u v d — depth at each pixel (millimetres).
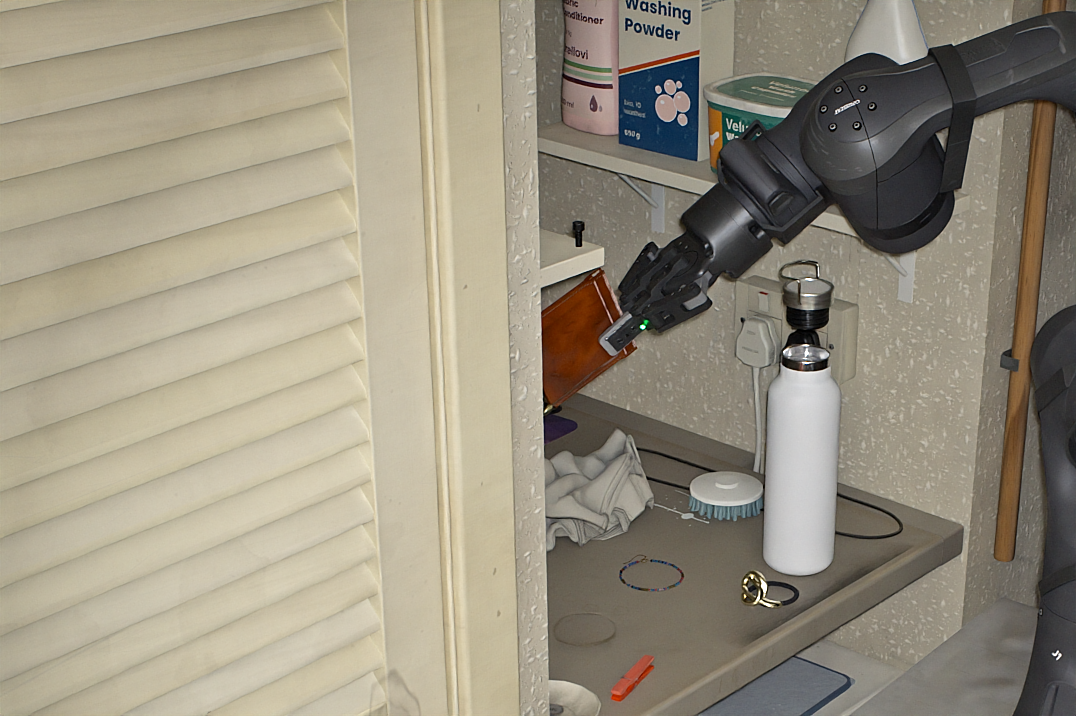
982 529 2335
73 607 1379
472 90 1473
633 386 2545
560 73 2436
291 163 1408
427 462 1580
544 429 2493
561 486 2237
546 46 2434
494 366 1579
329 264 1452
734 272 1896
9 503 1308
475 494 1607
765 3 2226
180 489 1412
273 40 1355
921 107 1747
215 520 1444
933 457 2306
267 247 1398
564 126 2325
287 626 1522
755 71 2265
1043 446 1860
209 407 1401
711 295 2417
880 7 2025
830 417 2106
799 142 1869
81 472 1346
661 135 2235
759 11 2234
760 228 1886
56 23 1231
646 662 1994
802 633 2108
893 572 2215
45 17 1228
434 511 1603
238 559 1469
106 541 1367
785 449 2115
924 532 2288
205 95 1333
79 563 1370
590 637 2059
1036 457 2385
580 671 2000
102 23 1252
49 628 1364
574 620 2088
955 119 1755
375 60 1418
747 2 2239
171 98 1316
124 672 1430
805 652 2458
